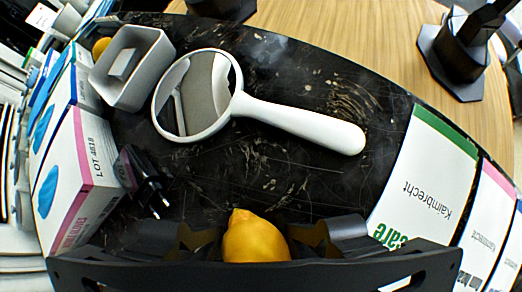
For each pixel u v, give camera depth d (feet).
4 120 0.835
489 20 0.314
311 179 0.520
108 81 0.855
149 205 0.572
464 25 0.517
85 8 1.766
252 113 0.570
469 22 0.458
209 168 0.601
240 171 0.575
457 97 0.774
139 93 0.677
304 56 0.611
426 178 0.421
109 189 0.564
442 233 0.363
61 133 0.567
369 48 1.016
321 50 0.602
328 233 0.245
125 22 0.932
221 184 0.579
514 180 1.923
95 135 0.642
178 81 0.677
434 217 0.386
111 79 0.861
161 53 0.665
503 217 0.262
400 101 0.498
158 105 0.675
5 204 0.586
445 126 0.429
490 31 0.393
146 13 0.978
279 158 0.555
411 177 0.436
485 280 0.221
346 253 0.197
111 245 0.638
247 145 0.588
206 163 0.607
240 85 0.603
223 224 0.550
